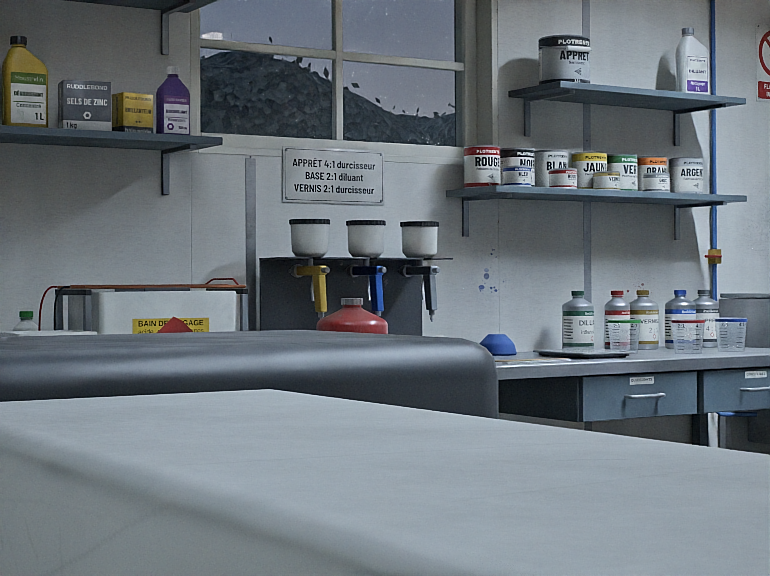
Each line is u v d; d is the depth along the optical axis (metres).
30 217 3.642
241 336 0.401
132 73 3.790
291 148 4.038
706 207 4.896
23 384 0.309
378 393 0.356
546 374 3.763
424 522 0.146
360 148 4.256
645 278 4.747
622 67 4.697
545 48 4.348
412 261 4.210
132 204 3.789
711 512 0.151
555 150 4.398
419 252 4.029
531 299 4.494
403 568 0.131
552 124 4.540
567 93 4.290
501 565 0.124
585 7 4.612
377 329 3.593
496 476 0.180
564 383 3.908
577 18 4.596
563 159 4.412
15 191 3.622
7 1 3.611
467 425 0.246
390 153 4.312
